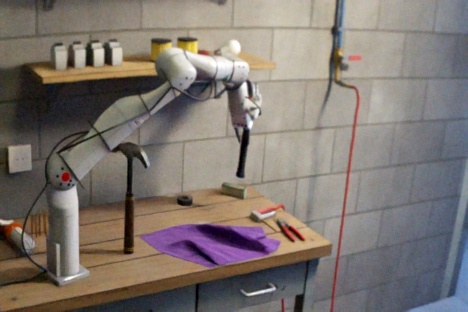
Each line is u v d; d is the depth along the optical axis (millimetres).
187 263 2103
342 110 2829
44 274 2021
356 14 2661
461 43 2975
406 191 3197
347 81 2779
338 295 3272
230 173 2719
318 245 2237
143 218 2402
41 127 2321
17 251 2149
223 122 2611
